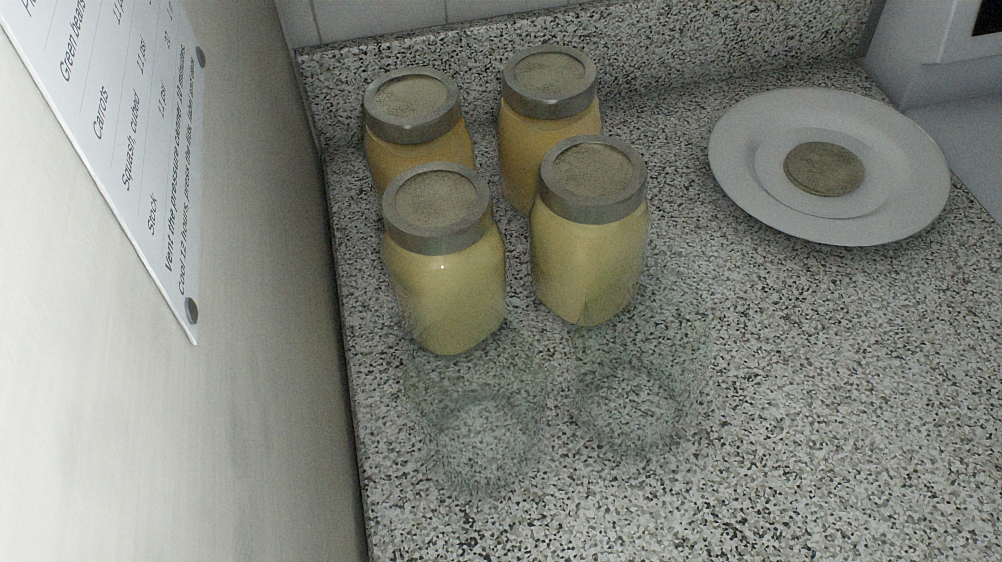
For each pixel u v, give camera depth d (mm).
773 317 589
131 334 179
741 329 583
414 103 569
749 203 641
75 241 159
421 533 493
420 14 661
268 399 312
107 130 184
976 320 581
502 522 495
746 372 559
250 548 243
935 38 681
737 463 515
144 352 185
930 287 602
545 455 524
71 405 143
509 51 692
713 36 730
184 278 223
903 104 744
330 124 708
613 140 533
